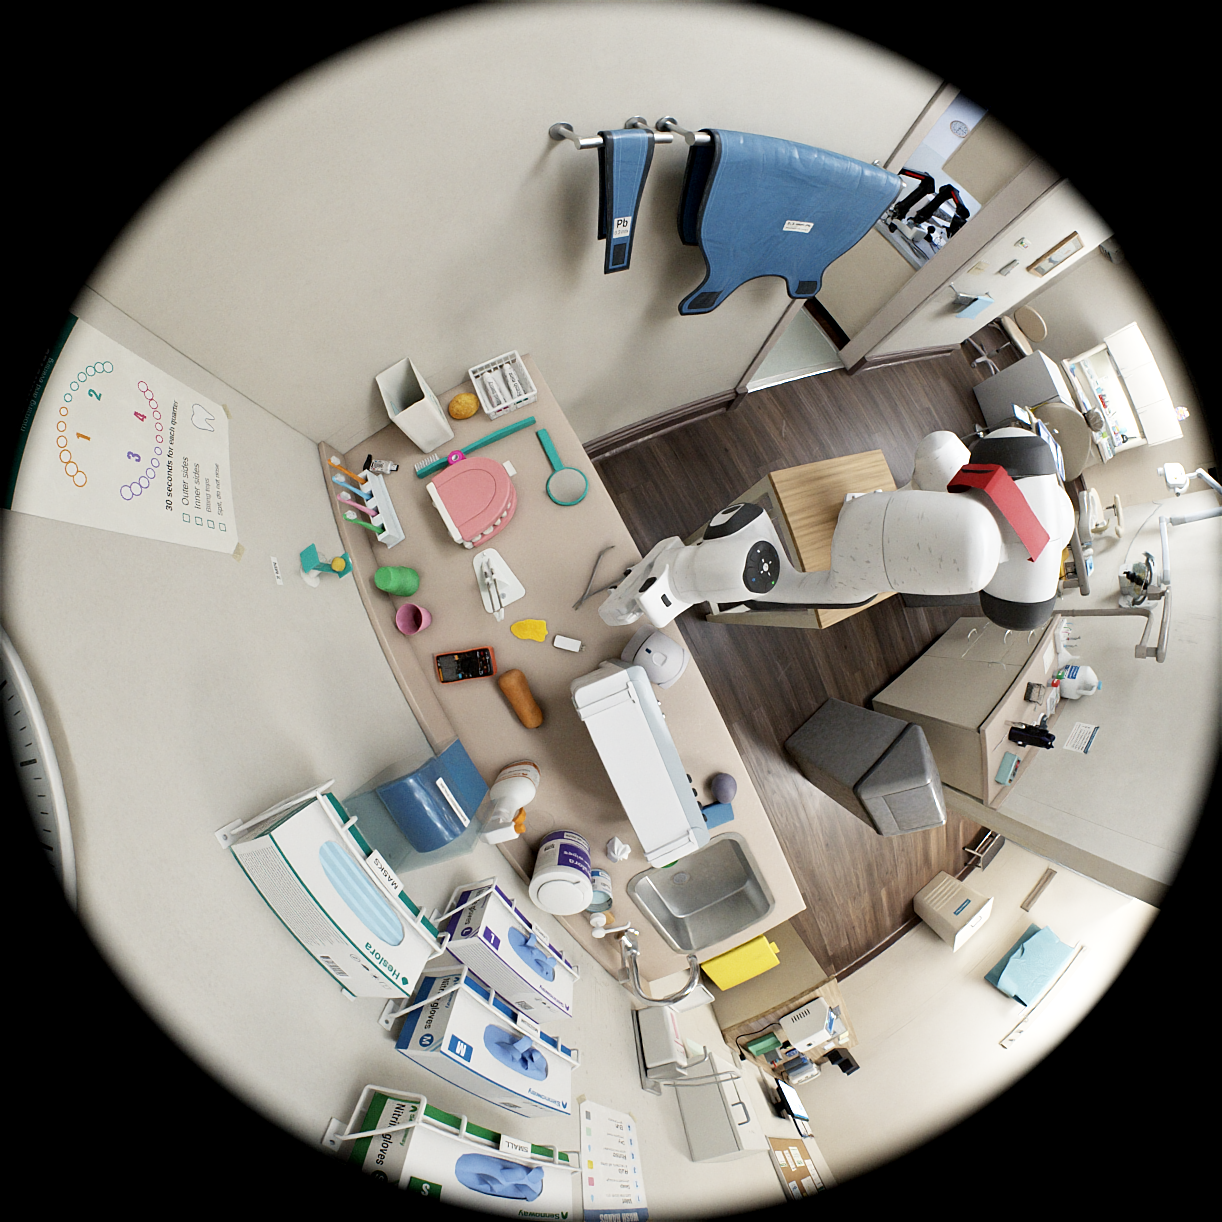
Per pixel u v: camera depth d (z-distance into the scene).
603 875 0.746
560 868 0.610
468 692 0.766
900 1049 0.699
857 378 1.814
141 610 0.164
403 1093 0.080
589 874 0.644
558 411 0.793
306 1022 0.101
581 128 0.235
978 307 0.978
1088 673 0.772
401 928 0.228
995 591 0.256
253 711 0.290
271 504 0.447
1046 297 1.147
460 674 0.737
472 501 0.683
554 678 0.779
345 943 0.164
